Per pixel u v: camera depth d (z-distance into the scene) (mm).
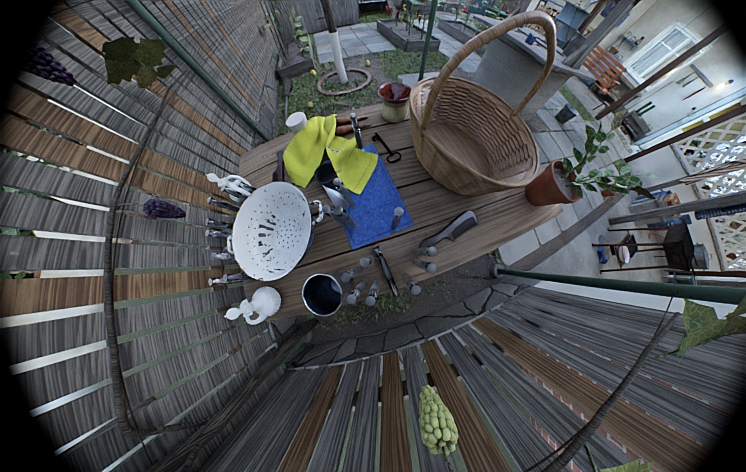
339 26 2249
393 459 184
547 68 145
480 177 228
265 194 305
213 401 256
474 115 361
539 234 1088
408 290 1026
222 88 649
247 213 294
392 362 593
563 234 1084
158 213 244
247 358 479
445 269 338
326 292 292
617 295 312
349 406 377
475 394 302
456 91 326
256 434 244
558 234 1082
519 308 603
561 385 195
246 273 245
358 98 1457
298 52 1682
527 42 646
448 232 348
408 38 1709
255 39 1023
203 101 513
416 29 1840
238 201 359
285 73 1545
